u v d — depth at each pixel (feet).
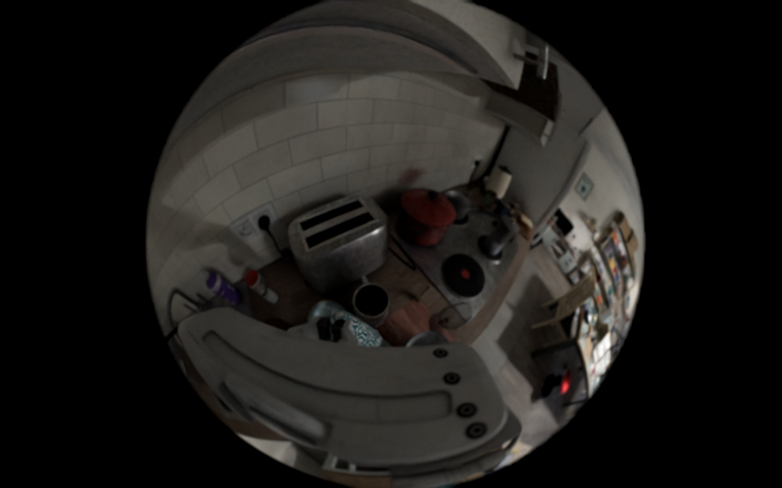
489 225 2.393
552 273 5.907
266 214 1.034
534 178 2.422
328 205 1.257
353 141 1.168
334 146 1.097
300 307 1.251
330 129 0.954
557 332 3.609
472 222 2.351
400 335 1.259
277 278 1.366
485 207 2.763
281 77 0.363
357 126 1.071
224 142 0.397
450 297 1.533
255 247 1.177
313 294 1.363
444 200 1.742
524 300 4.746
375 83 0.801
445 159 2.143
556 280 5.618
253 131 0.540
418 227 1.645
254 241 1.131
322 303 1.277
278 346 0.183
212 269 0.801
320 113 0.795
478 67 0.260
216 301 0.890
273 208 1.076
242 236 0.948
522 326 4.025
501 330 3.970
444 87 1.081
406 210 1.626
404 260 1.767
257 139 0.608
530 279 5.455
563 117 0.438
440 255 1.854
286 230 1.359
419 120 1.349
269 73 0.221
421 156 1.815
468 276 1.696
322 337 0.347
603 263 2.904
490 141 2.488
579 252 5.100
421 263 1.750
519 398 2.031
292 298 1.284
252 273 1.131
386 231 1.263
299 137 0.842
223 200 0.654
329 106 0.790
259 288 0.998
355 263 1.254
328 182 1.331
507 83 0.277
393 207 2.277
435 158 1.997
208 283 0.628
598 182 2.330
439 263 1.782
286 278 1.394
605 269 2.670
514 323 4.121
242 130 0.463
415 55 0.320
